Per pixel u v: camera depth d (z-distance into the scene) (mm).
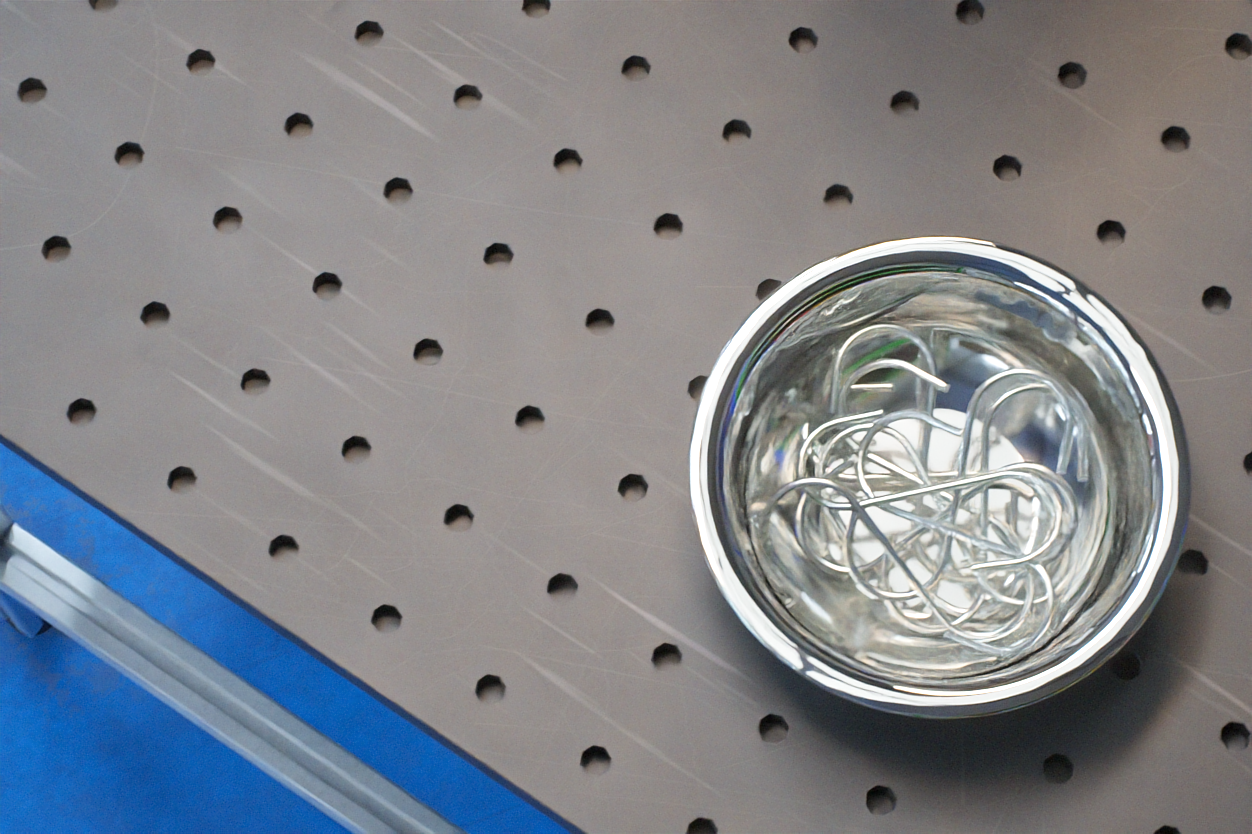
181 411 1445
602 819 1395
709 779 1399
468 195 1471
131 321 1456
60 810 2275
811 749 1403
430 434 1441
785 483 1427
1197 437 1438
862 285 1399
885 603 1419
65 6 1497
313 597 1422
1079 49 1488
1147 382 1382
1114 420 1404
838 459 1436
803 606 1407
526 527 1430
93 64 1489
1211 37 1489
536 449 1439
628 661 1413
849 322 1420
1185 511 1366
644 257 1463
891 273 1398
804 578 1415
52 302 1459
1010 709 1345
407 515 1432
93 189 1473
